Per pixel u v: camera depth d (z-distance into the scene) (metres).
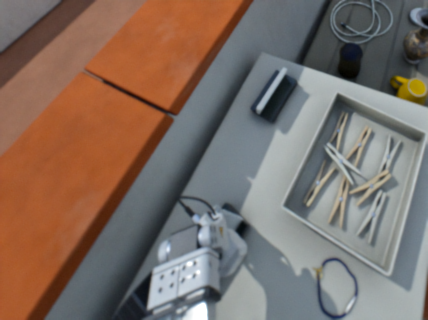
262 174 0.446
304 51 1.070
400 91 0.795
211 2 0.492
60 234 0.285
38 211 0.300
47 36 1.780
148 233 0.423
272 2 0.660
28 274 0.265
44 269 0.267
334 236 0.387
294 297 0.350
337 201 0.406
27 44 1.746
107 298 0.368
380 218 0.399
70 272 0.279
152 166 0.394
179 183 0.474
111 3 1.943
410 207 0.407
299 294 0.352
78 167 0.328
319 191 0.425
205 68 0.431
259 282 0.361
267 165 0.454
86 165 0.329
